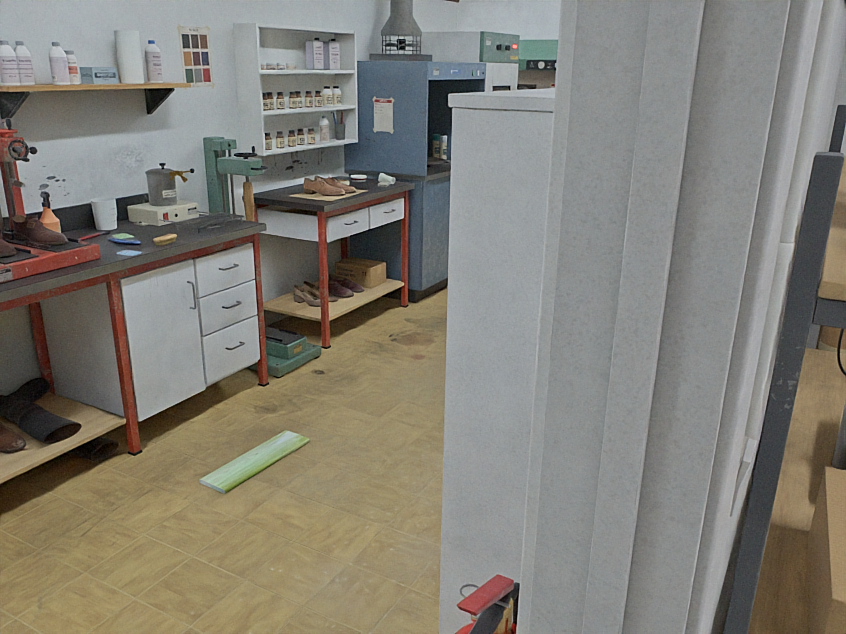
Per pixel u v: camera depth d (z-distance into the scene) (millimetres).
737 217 438
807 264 725
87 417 3040
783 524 1209
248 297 3554
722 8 410
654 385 494
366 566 2437
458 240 1095
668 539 521
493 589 814
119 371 2982
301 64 4499
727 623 880
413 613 2231
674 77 422
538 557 583
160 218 3423
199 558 2465
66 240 2780
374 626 2177
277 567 2426
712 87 424
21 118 3034
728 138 428
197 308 3270
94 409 3111
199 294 3265
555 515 563
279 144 4288
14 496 2799
